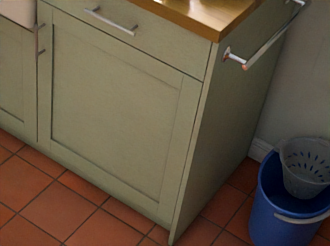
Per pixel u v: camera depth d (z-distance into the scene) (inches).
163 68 68.70
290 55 86.46
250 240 87.77
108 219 87.15
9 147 94.47
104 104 77.88
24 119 88.75
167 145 75.41
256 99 87.77
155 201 82.12
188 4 63.57
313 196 85.93
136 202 84.37
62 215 86.61
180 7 62.97
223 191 93.73
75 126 83.55
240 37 67.88
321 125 89.74
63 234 84.35
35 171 91.72
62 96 81.71
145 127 75.90
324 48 82.98
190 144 72.63
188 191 79.21
